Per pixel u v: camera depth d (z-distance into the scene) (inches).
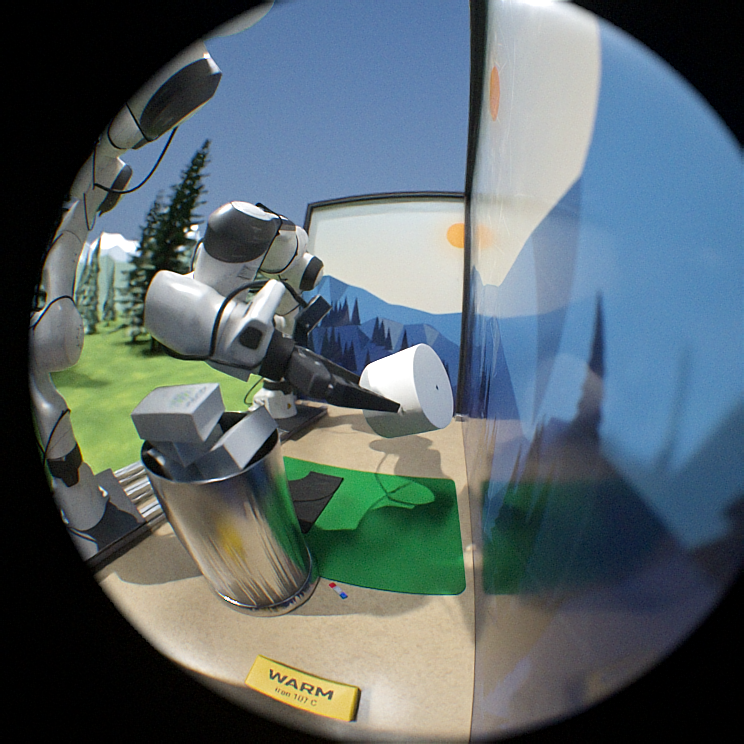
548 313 6.95
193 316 7.23
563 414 5.50
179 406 5.84
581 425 4.51
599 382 3.99
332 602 8.65
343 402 10.35
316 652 4.86
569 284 5.40
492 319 17.58
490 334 18.25
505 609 5.25
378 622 7.74
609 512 2.77
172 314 6.58
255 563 6.58
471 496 19.25
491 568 8.55
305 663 3.91
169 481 4.72
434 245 41.94
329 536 14.29
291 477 21.07
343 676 3.69
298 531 10.17
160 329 6.45
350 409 45.49
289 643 4.89
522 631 3.47
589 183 3.54
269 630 5.24
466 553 13.68
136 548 4.48
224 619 4.46
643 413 2.56
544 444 6.44
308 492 19.02
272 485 8.33
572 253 5.05
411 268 42.90
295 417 34.39
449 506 19.26
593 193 3.51
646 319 2.59
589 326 4.47
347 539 14.32
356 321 45.12
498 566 7.71
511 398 10.96
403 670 4.58
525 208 8.54
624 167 2.22
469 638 6.62
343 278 44.62
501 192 12.88
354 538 14.54
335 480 21.72
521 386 9.54
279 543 8.00
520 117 6.54
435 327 43.46
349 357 45.99
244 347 8.43
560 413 5.69
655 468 2.03
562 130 3.81
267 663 2.76
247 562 6.30
